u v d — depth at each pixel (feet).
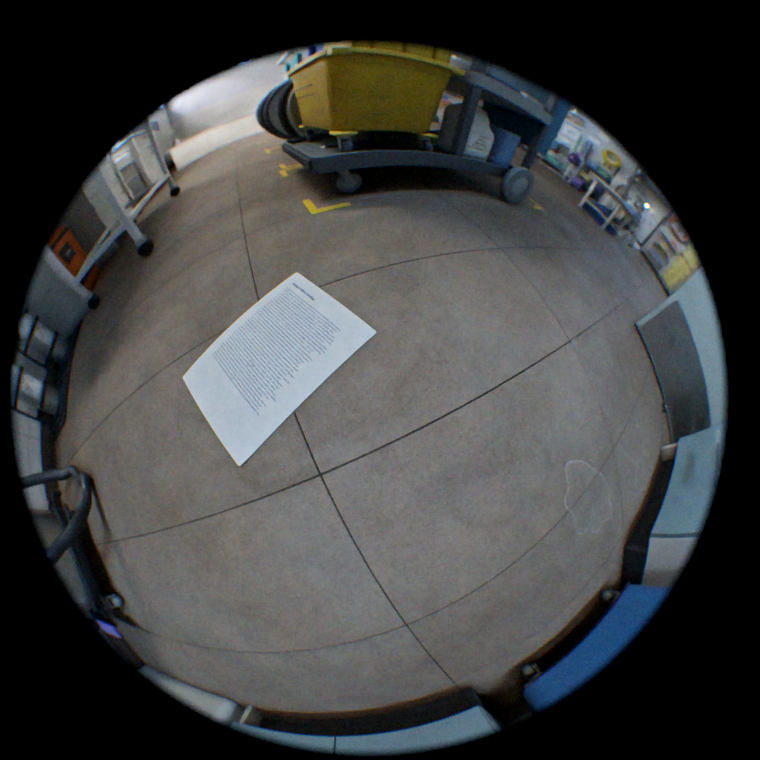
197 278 1.299
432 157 1.246
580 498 0.980
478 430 1.081
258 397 1.076
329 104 0.623
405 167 1.940
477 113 0.688
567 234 1.881
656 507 0.711
